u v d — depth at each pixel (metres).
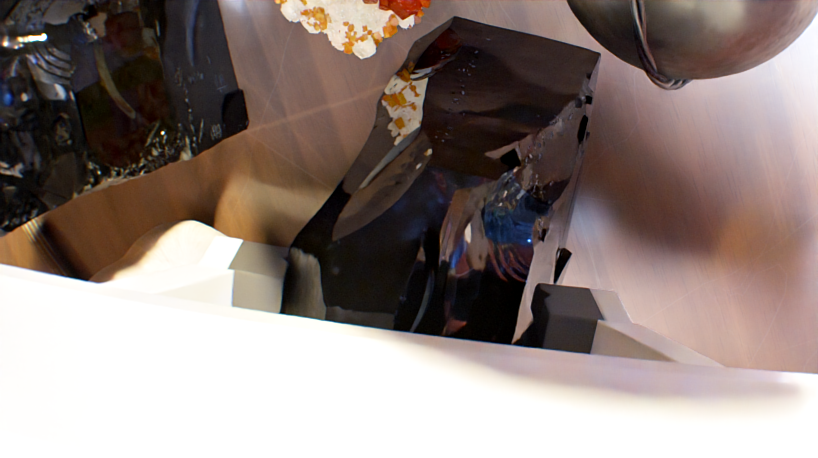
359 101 0.217
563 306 0.149
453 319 0.147
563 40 0.204
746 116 0.203
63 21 0.160
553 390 0.099
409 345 0.103
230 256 0.140
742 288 0.217
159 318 0.095
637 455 0.088
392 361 0.098
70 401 0.075
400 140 0.154
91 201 0.240
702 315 0.221
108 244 0.244
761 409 0.103
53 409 0.073
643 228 0.216
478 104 0.170
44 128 0.159
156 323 0.094
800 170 0.205
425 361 0.100
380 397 0.090
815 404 0.106
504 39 0.199
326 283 0.130
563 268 0.214
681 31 0.120
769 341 0.221
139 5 0.180
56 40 0.158
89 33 0.166
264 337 0.097
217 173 0.230
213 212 0.234
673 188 0.212
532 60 0.191
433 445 0.083
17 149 0.154
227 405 0.082
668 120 0.206
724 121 0.204
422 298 0.137
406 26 0.205
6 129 0.152
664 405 0.100
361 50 0.206
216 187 0.231
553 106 0.173
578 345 0.146
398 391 0.092
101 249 0.245
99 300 0.095
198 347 0.091
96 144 0.169
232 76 0.218
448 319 0.146
